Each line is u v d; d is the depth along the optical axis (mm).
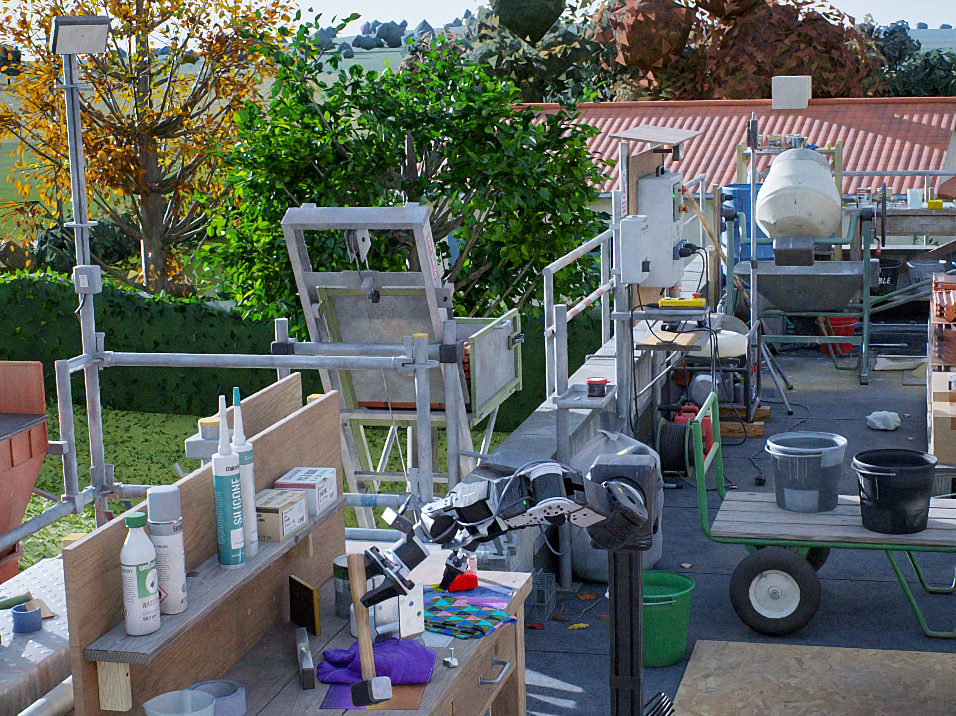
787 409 9452
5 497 5791
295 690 3208
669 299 7473
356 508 7045
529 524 3647
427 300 6395
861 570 6611
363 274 6247
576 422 7098
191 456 3465
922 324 12223
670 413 8960
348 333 6624
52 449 6035
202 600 2963
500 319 7122
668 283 7772
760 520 6048
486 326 6949
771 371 9592
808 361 11030
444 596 3655
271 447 3527
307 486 3481
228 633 3319
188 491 3126
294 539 3342
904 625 5967
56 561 3571
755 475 8133
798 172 10316
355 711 3096
